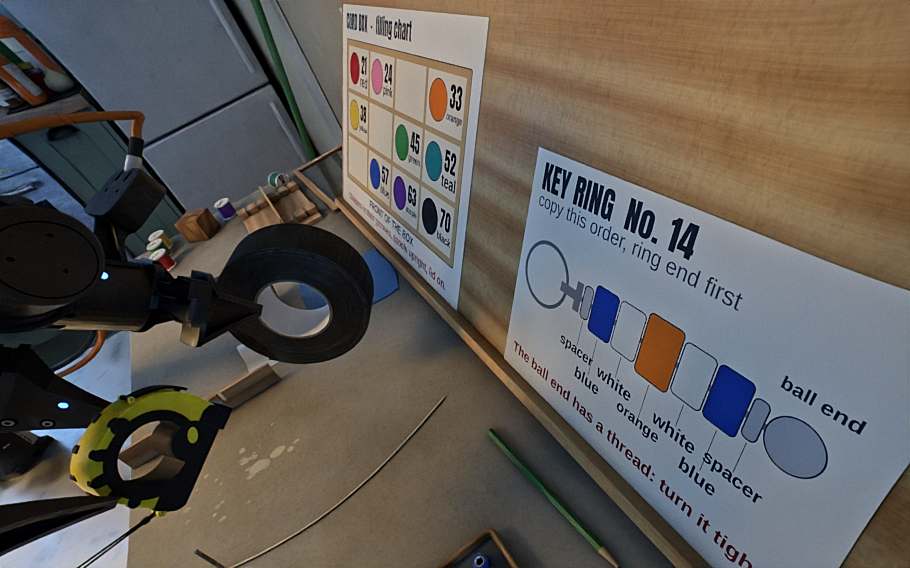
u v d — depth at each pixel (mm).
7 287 309
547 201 430
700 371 324
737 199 288
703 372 323
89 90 1944
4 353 381
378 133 732
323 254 476
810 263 259
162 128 2097
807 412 271
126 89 1988
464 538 427
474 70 498
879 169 231
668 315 340
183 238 1071
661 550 356
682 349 334
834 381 257
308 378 632
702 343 320
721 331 308
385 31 662
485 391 530
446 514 447
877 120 230
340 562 446
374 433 537
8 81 1915
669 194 327
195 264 963
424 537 438
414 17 588
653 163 334
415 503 464
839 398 256
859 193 238
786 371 277
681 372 337
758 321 287
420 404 545
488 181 505
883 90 228
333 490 502
